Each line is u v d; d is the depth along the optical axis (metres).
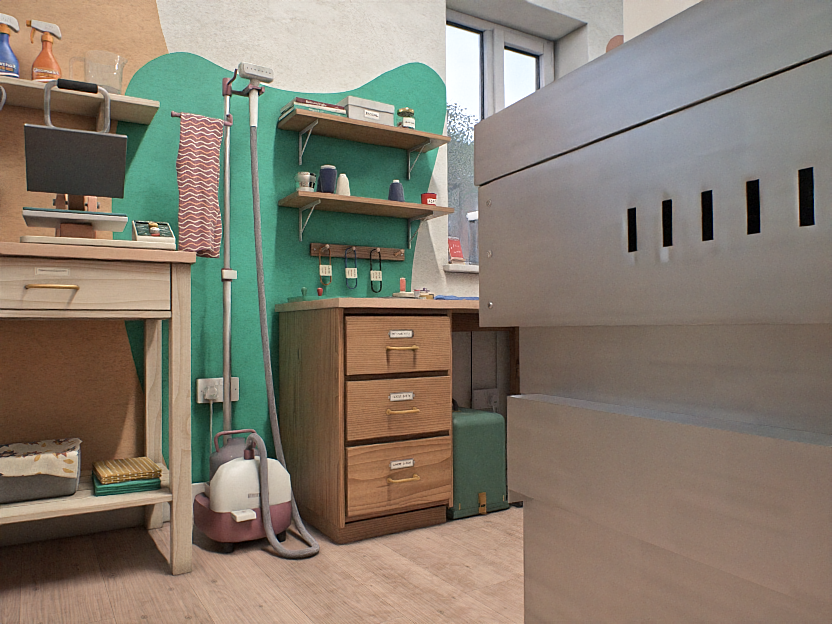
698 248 0.380
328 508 1.976
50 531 1.977
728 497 0.372
